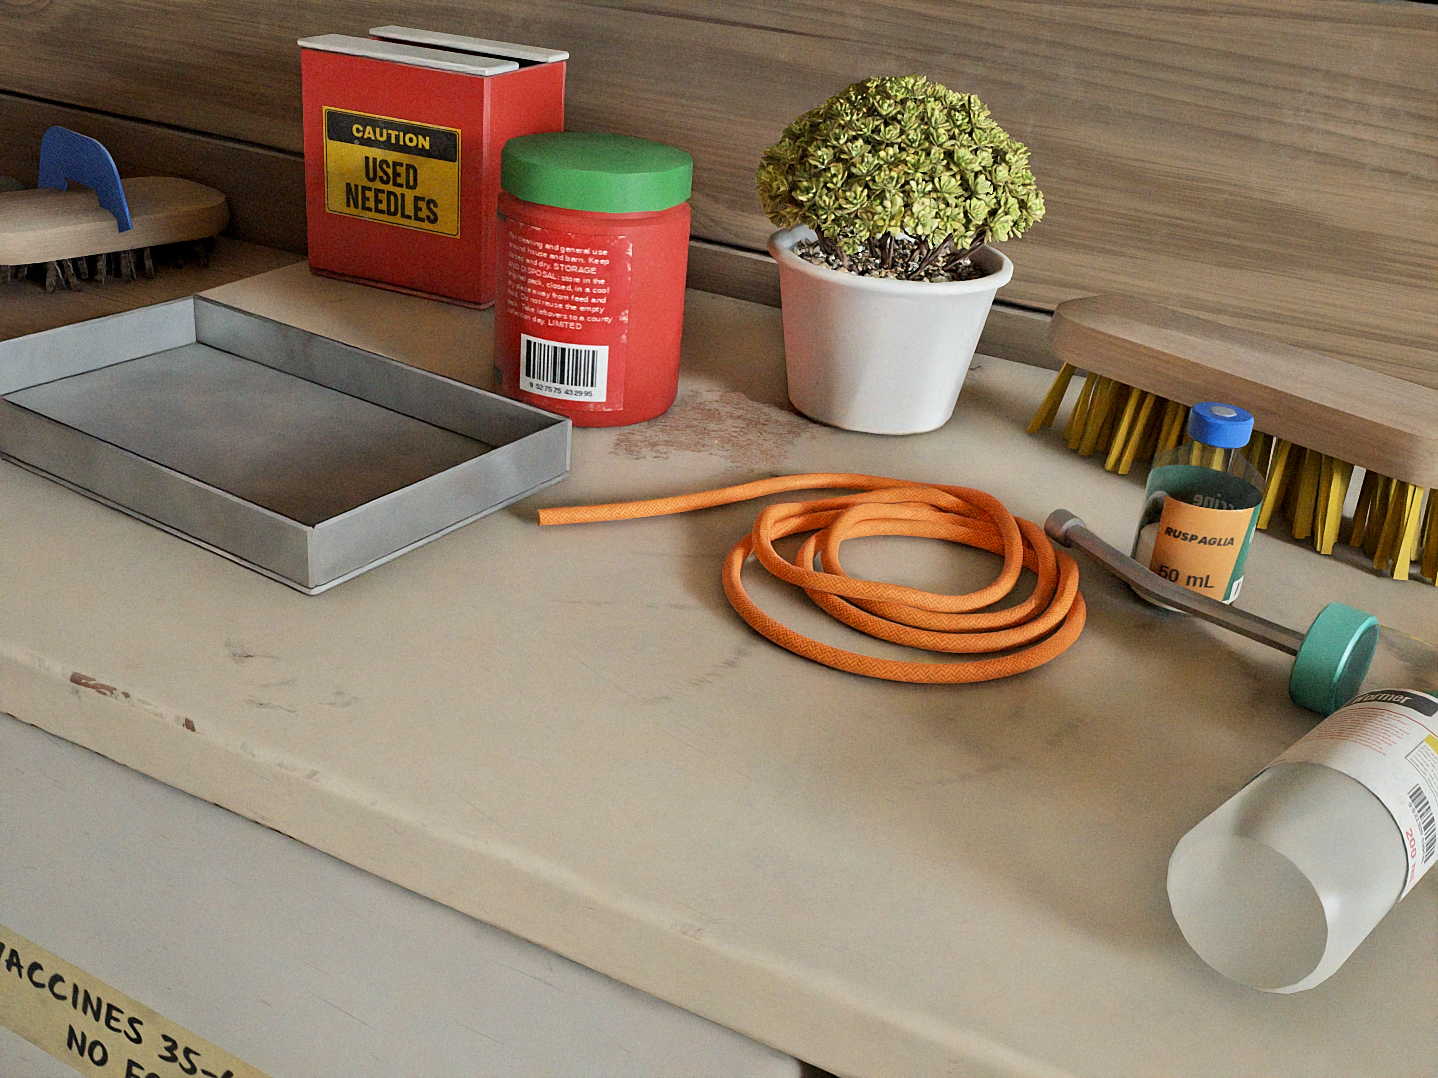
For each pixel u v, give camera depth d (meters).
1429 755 0.419
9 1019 0.643
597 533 0.610
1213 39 0.754
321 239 0.883
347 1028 0.535
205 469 0.629
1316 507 0.661
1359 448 0.615
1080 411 0.724
